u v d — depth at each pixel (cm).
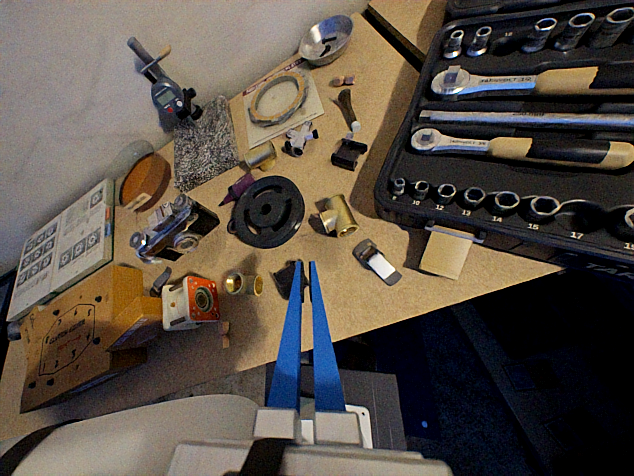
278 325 32.9
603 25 24.0
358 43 44.3
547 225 22.0
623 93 22.8
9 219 70.5
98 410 41.6
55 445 12.0
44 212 72.0
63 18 38.3
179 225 37.5
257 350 33.0
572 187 22.1
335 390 10.1
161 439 12.3
